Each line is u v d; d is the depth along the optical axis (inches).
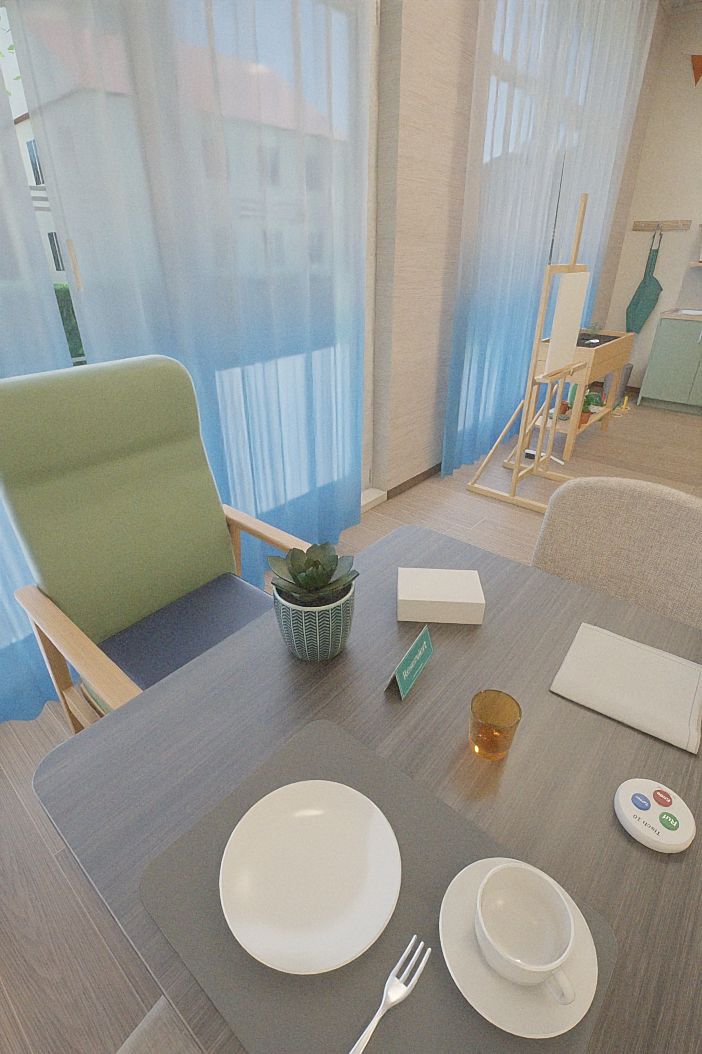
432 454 130.39
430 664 31.70
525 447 149.44
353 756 25.70
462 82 93.85
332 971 17.76
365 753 25.86
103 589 46.35
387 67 82.51
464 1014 16.65
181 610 49.94
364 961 18.02
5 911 44.17
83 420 42.70
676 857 21.20
